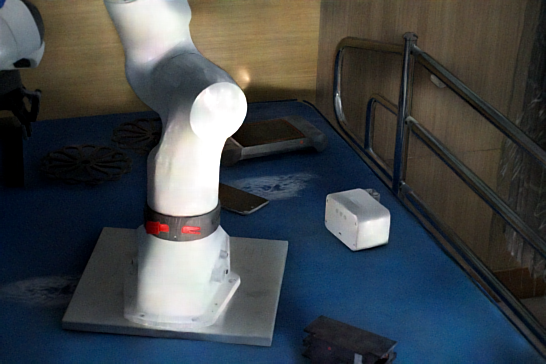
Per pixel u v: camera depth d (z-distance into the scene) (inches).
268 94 120.22
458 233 139.44
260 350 80.92
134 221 95.49
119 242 91.10
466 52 130.46
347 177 103.59
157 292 81.82
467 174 94.21
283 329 83.25
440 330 84.06
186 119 77.60
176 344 81.08
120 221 95.41
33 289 86.65
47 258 90.44
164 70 79.62
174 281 81.70
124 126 110.48
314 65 120.42
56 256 90.72
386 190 102.15
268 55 118.61
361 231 91.85
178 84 78.09
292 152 107.27
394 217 97.94
